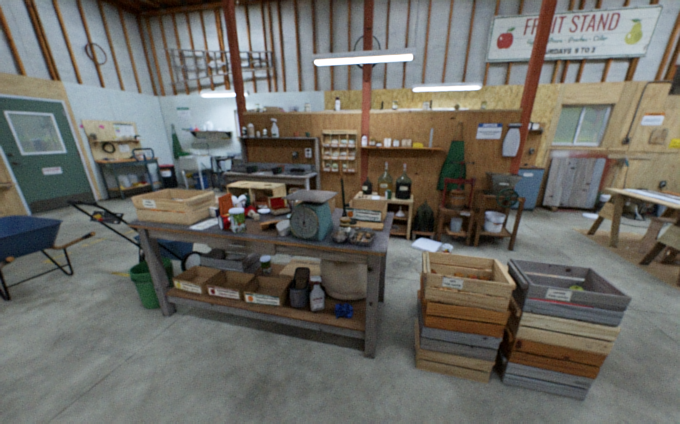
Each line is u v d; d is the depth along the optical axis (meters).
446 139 3.452
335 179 4.019
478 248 3.353
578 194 4.990
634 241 3.618
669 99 4.318
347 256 1.495
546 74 4.668
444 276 1.362
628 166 4.675
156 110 6.621
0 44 4.117
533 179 4.804
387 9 4.855
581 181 4.931
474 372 1.517
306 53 5.521
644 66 4.322
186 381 1.523
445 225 3.731
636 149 4.634
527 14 4.388
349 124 3.691
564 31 4.347
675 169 4.604
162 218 1.765
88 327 1.938
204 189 6.739
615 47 4.261
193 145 6.865
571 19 4.277
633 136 4.583
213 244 1.689
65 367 1.607
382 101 5.373
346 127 3.715
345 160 3.867
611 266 2.917
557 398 1.443
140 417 1.328
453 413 1.360
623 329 1.964
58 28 4.763
